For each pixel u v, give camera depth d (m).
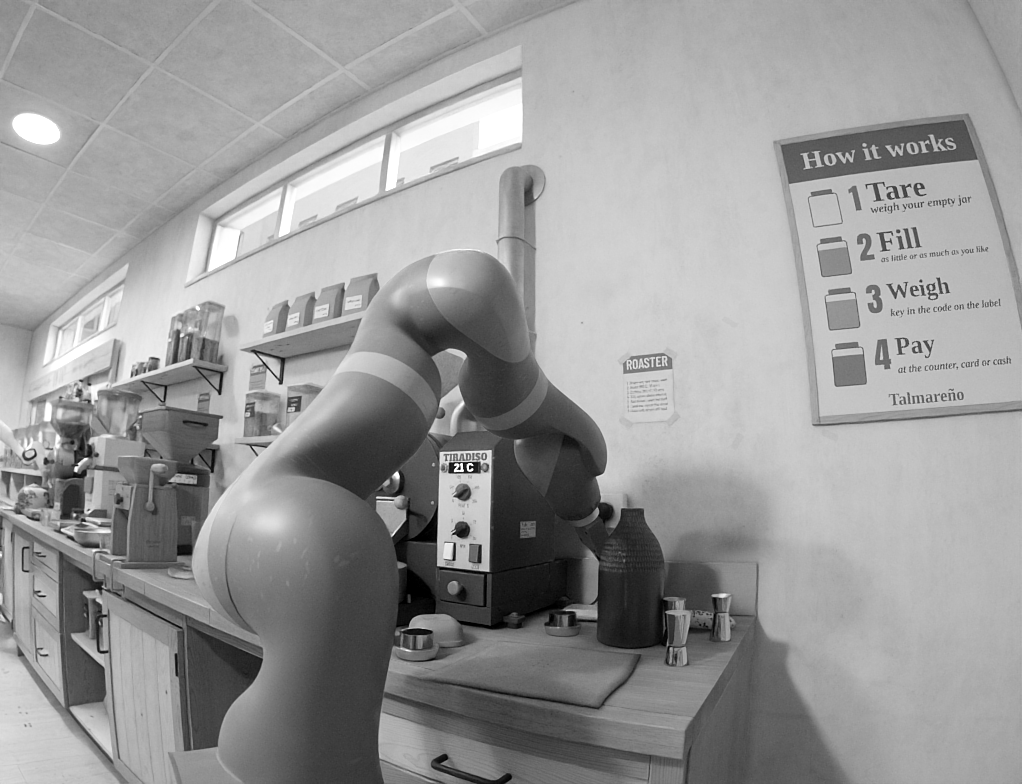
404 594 1.100
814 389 1.132
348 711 0.453
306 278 2.178
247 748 0.425
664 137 1.429
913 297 1.032
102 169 2.520
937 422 0.981
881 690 0.947
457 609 1.101
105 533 1.721
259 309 2.338
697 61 1.402
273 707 0.429
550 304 1.545
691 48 1.417
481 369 0.805
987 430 0.916
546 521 1.284
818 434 1.123
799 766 1.002
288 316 1.974
